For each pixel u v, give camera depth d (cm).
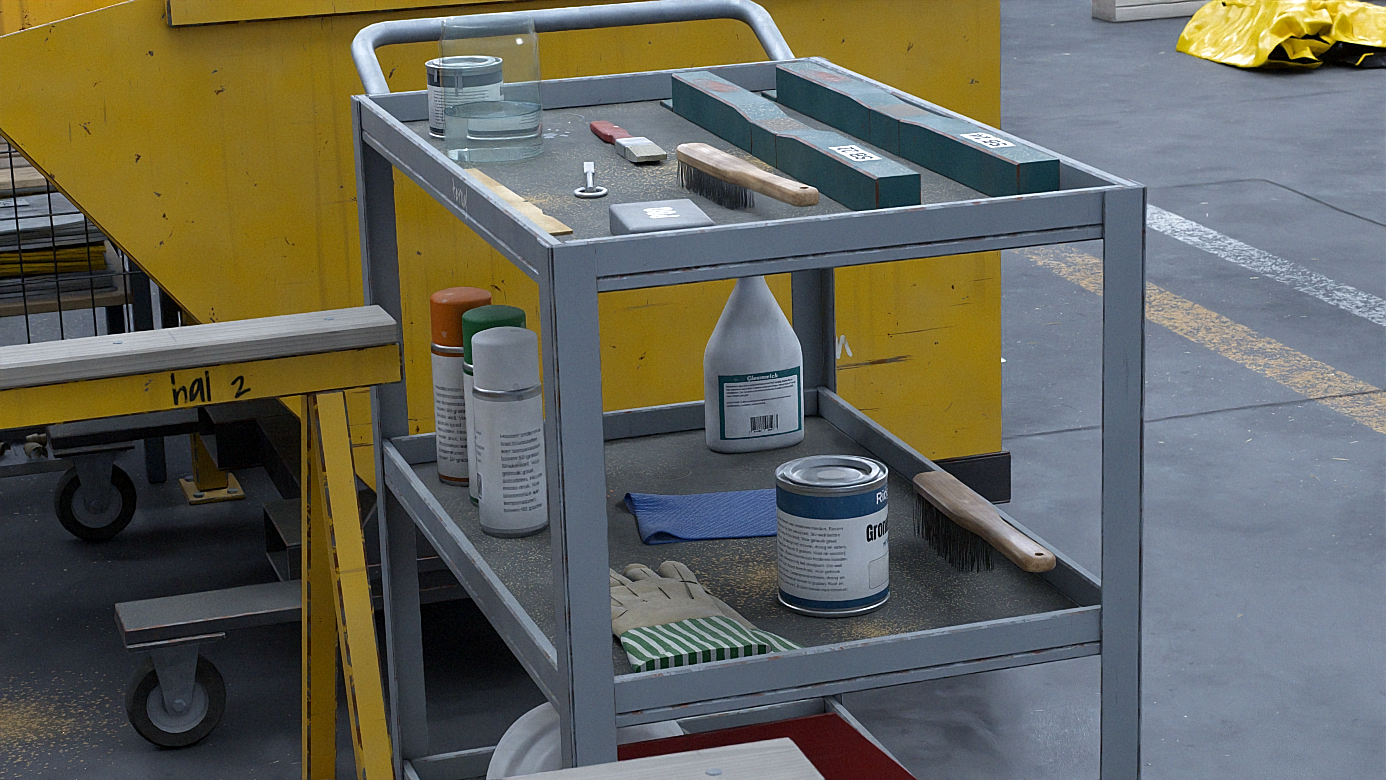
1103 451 236.7
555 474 223.0
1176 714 356.5
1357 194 651.2
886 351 367.9
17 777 349.4
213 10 328.1
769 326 295.9
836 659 234.2
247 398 254.4
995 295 370.8
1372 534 420.8
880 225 225.8
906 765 343.7
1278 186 662.7
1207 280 576.3
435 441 298.1
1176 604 394.7
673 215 229.2
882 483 248.5
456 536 265.2
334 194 340.2
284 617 351.5
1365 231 614.4
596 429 222.2
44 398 248.3
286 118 336.1
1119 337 234.5
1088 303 561.2
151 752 355.5
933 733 353.0
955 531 263.7
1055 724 354.6
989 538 251.9
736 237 222.2
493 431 270.6
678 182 254.3
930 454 373.6
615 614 245.1
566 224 238.7
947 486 264.8
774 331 296.1
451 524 268.7
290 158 337.5
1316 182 665.6
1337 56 838.0
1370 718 353.3
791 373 297.4
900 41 357.8
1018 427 480.1
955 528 261.5
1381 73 807.0
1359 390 495.0
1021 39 890.1
